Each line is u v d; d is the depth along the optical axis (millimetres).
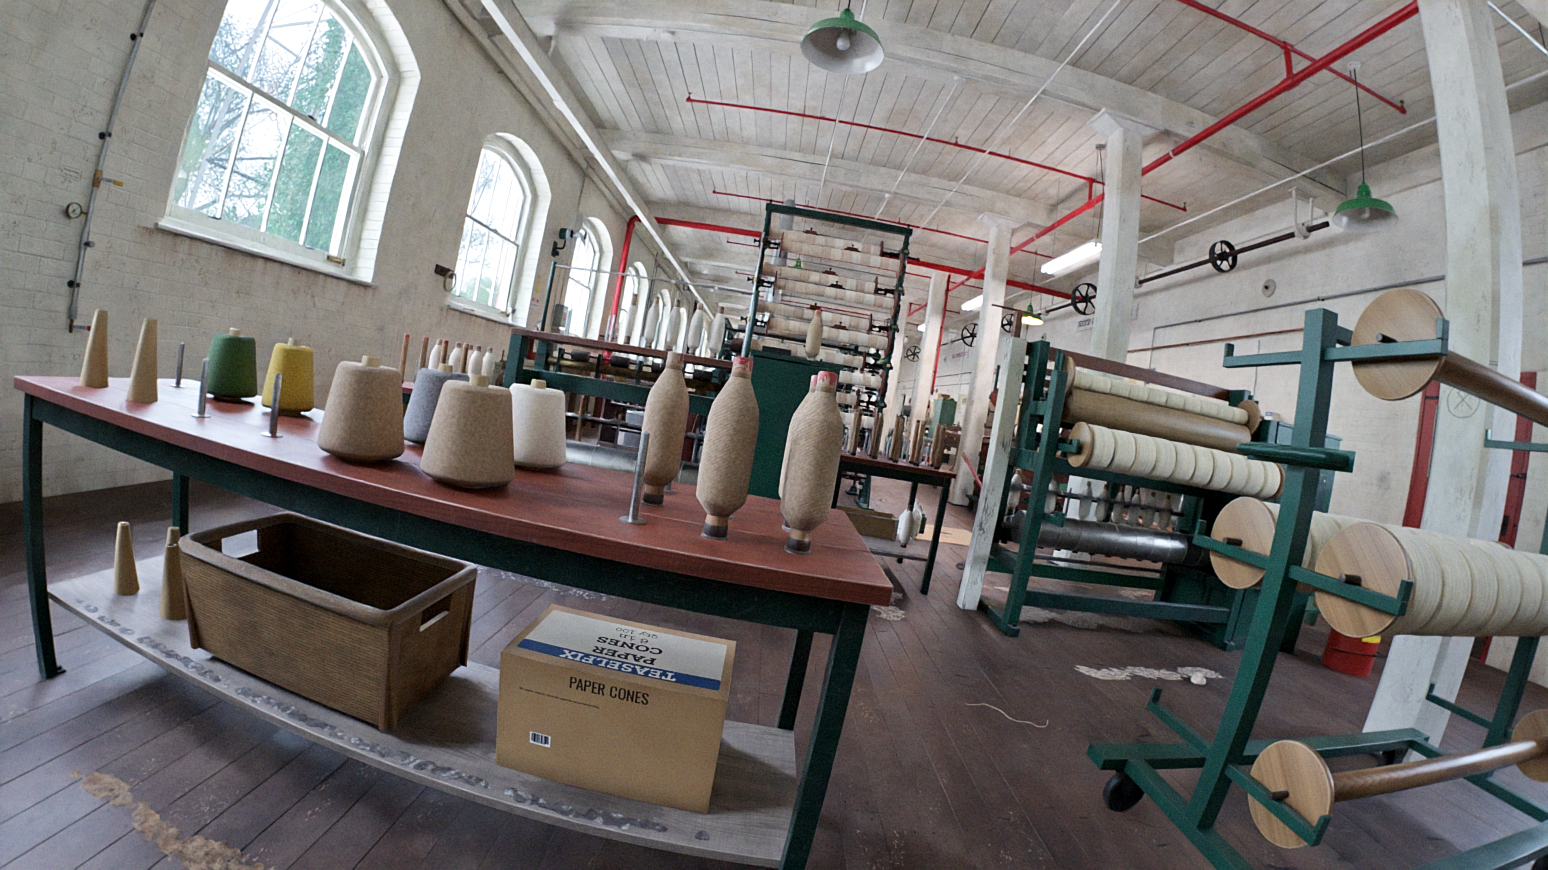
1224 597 2717
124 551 953
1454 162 1325
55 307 1550
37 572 791
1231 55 3200
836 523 1065
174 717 899
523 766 874
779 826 863
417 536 746
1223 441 2596
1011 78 4055
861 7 3965
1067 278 9883
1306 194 4107
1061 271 6115
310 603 834
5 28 1008
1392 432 3448
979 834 1150
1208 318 6100
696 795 867
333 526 1148
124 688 901
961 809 1247
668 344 2676
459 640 1114
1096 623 2906
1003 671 2152
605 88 5946
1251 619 2567
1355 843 960
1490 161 1174
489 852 888
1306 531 875
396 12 3241
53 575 1151
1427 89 2503
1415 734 1194
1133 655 2435
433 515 719
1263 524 1005
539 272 6861
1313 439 869
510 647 887
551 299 7411
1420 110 2722
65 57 1293
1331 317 859
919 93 5099
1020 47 3989
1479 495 1223
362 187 3691
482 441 796
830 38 2886
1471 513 1239
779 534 902
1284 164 3991
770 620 736
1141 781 1121
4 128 1143
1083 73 4031
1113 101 4032
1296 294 4720
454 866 828
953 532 5185
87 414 738
